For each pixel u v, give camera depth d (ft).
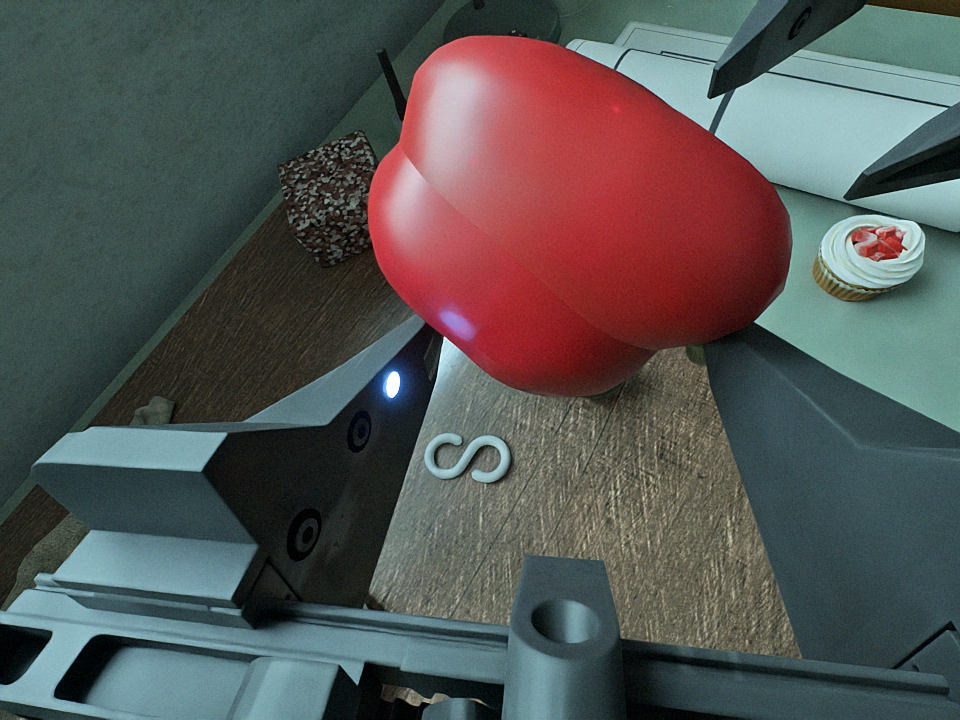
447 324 0.326
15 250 1.391
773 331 1.282
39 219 1.406
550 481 1.225
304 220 1.481
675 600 1.067
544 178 0.263
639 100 0.264
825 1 0.446
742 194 0.254
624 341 0.305
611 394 1.286
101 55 1.363
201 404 1.534
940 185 1.171
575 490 1.204
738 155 0.267
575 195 0.260
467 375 1.392
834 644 0.246
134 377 1.634
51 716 0.215
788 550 0.281
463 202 0.290
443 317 0.321
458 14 2.014
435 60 0.299
